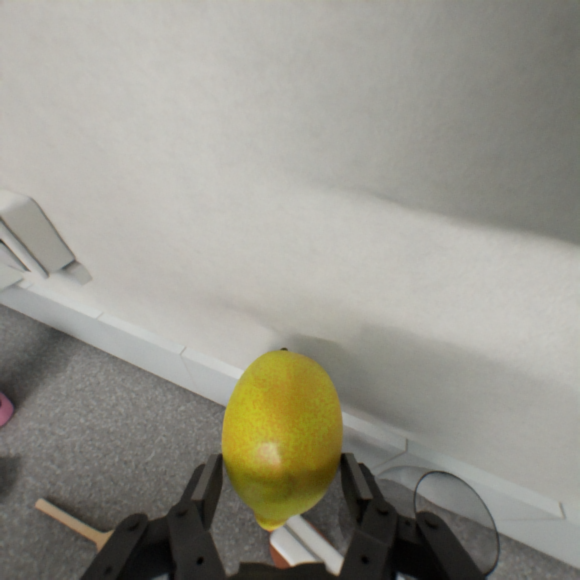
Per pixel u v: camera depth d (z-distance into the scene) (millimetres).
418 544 100
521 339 146
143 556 100
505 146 94
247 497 130
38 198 239
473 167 101
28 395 435
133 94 134
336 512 351
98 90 140
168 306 290
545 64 78
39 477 360
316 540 173
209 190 158
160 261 233
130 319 365
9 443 386
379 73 93
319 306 193
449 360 180
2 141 202
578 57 75
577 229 102
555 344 140
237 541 326
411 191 116
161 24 108
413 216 123
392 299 162
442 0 77
